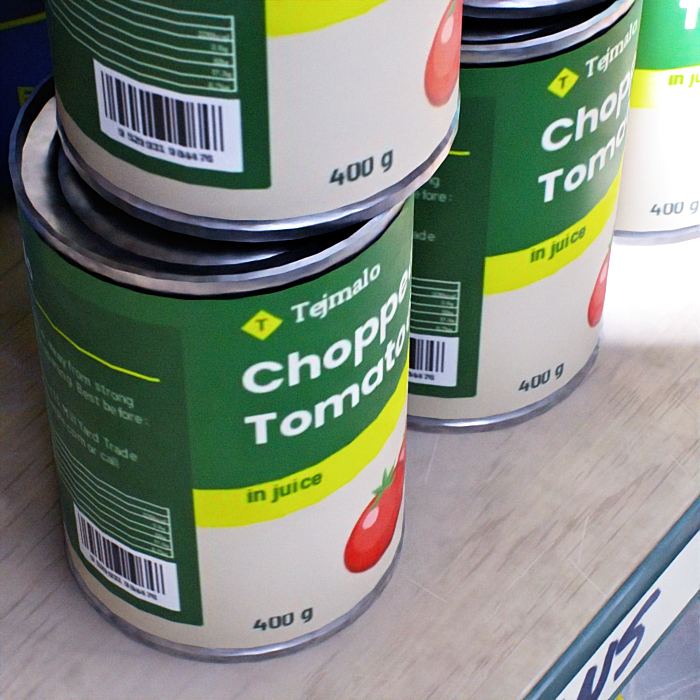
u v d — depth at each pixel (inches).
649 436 18.92
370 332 15.20
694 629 63.72
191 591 16.53
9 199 21.09
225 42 13.11
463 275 17.52
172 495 15.72
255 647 17.07
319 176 13.99
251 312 14.34
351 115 13.74
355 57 13.42
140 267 14.34
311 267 14.22
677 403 19.20
